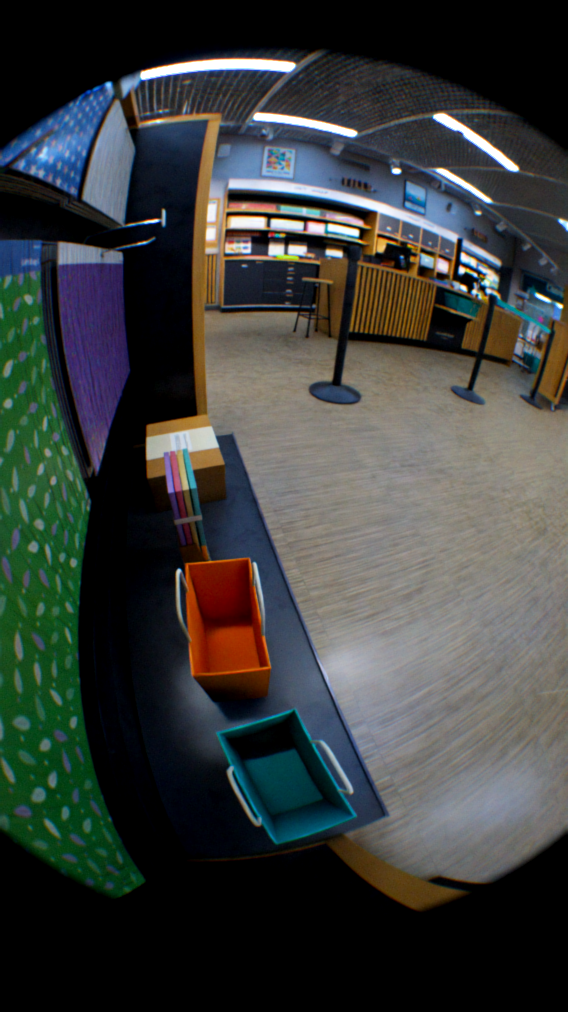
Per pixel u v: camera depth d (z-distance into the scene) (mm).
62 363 308
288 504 1110
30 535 197
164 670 493
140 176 416
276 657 541
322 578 886
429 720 551
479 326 3257
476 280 3064
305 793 325
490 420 1910
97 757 210
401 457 1395
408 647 719
